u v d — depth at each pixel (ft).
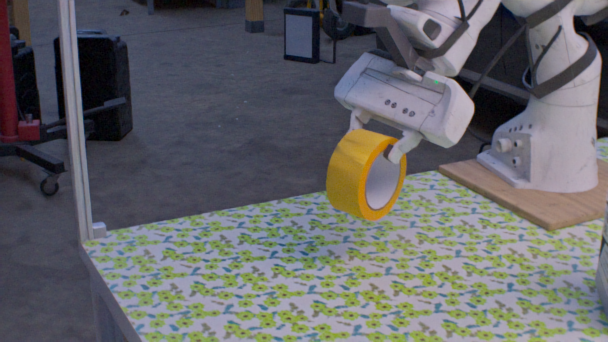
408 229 4.190
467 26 3.562
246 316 3.406
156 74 17.019
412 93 3.609
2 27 10.933
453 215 4.348
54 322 7.918
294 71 17.146
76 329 7.804
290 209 4.437
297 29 17.717
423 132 3.492
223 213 4.391
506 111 14.462
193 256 3.921
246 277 3.724
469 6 3.613
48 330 7.778
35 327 7.825
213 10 24.098
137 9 24.491
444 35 3.558
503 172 4.715
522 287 3.607
